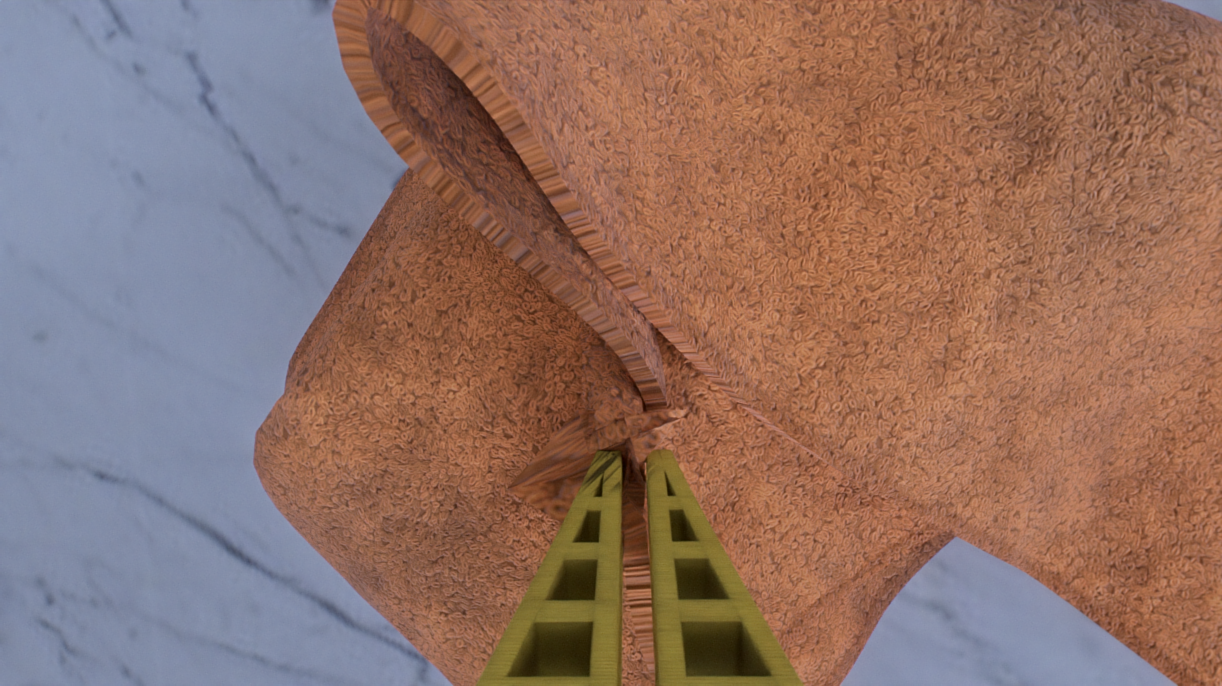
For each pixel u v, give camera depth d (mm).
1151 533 128
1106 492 129
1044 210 106
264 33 164
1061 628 135
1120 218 105
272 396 168
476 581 127
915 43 104
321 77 162
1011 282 108
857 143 107
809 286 107
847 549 123
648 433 90
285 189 165
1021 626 137
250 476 170
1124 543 129
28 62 178
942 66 104
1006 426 117
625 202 89
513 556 125
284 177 165
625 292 90
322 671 168
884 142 106
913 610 141
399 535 125
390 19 71
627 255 87
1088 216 105
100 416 178
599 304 86
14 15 178
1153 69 99
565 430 100
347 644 167
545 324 118
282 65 164
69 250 178
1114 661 134
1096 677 134
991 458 119
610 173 87
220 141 168
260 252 167
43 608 184
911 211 106
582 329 108
